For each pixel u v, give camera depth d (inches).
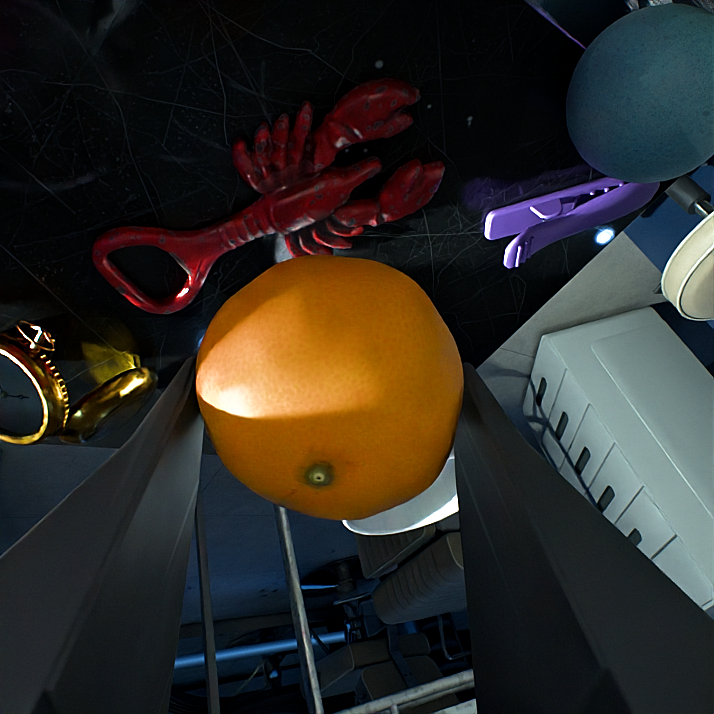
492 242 11.59
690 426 61.26
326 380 3.75
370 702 48.95
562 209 10.70
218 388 4.03
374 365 3.78
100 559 3.08
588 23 8.55
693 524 54.99
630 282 69.66
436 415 4.09
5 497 67.51
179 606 4.53
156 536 3.82
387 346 3.85
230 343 4.06
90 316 10.15
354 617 119.62
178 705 106.12
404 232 10.69
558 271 12.96
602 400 64.32
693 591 54.74
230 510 86.79
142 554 3.57
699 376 65.07
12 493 67.28
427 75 8.44
